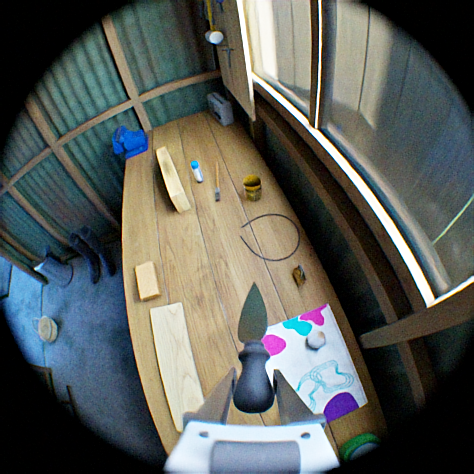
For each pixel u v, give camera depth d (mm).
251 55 631
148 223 775
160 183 875
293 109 506
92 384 1154
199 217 761
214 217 754
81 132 976
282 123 648
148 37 744
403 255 283
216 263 667
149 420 1028
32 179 1052
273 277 625
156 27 713
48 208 1307
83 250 1551
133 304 619
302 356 499
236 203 774
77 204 1409
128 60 814
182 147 989
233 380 185
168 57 883
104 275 1665
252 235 703
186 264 675
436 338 254
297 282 600
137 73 900
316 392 441
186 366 503
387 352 445
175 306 596
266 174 831
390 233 305
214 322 575
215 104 979
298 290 597
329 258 704
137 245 731
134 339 559
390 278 368
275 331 545
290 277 619
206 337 554
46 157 1001
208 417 109
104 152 1209
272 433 90
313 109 421
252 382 195
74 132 951
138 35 719
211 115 1115
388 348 430
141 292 608
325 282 598
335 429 370
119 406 1072
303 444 75
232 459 59
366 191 352
